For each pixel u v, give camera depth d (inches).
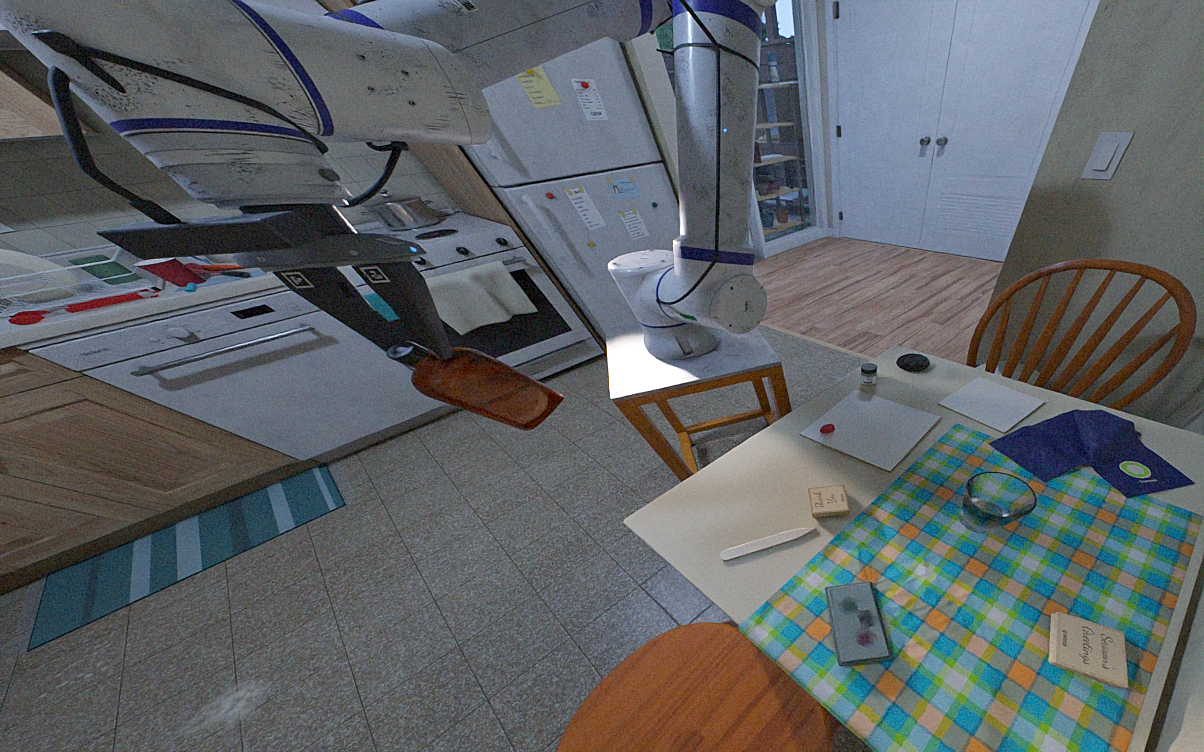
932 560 21.67
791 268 131.19
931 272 121.28
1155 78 32.41
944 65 96.74
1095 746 15.36
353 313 15.97
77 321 44.09
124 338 46.81
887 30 98.44
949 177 114.79
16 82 40.24
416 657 43.72
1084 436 27.43
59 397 46.52
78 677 44.20
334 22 12.60
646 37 61.05
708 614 45.46
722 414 73.64
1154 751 15.66
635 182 72.75
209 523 60.23
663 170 75.03
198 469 57.70
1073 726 15.85
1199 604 19.61
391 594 49.69
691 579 21.68
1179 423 45.82
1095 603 19.44
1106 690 16.70
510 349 80.24
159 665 44.69
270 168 12.15
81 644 47.09
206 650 45.67
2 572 50.67
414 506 60.70
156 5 10.05
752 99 24.78
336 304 15.61
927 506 24.42
